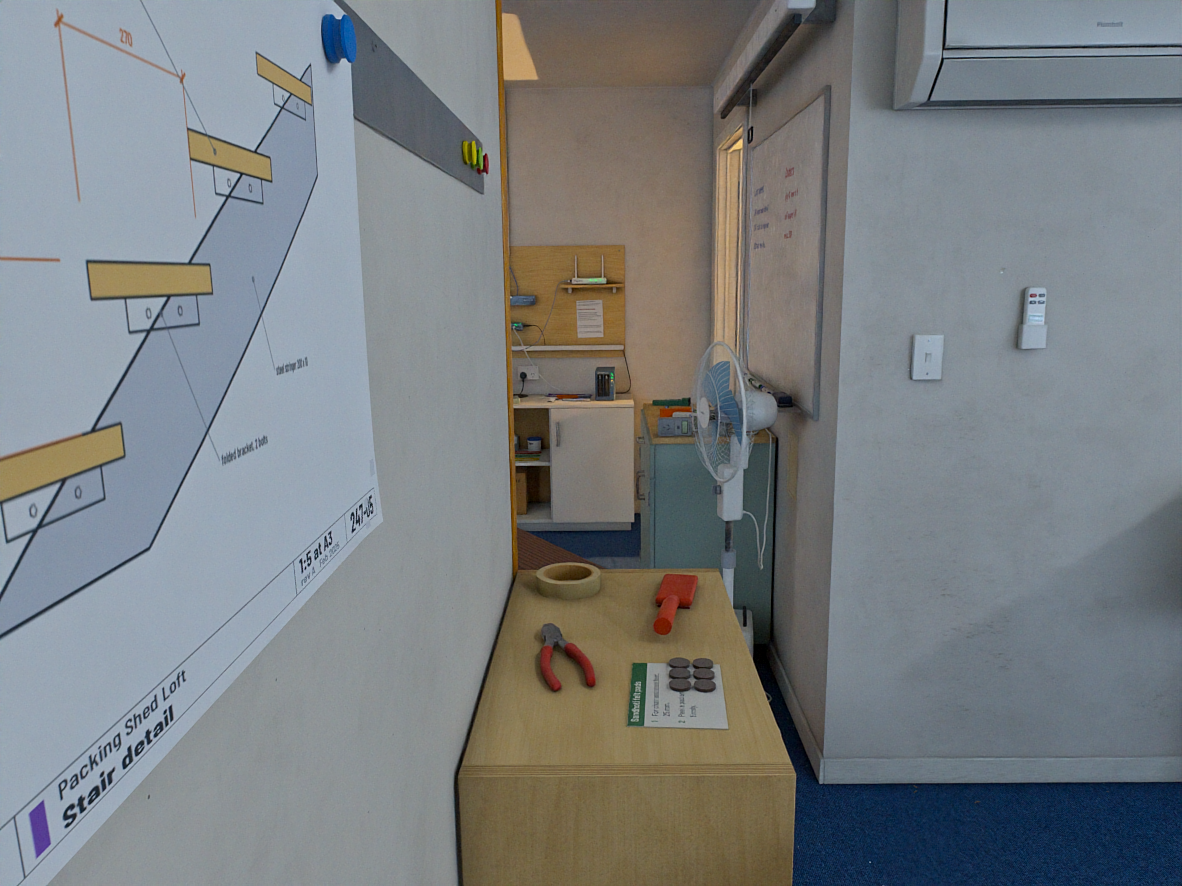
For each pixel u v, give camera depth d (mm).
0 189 211
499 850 844
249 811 362
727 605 1241
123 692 260
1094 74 1962
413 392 678
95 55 251
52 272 230
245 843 358
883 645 2399
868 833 2250
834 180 2290
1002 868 2114
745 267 3754
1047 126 2141
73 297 239
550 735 900
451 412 843
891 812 2336
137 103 273
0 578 209
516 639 1134
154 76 284
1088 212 2179
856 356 2250
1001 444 2292
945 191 2172
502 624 1186
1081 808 2344
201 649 310
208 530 317
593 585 1282
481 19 1076
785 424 2945
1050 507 2323
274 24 387
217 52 330
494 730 911
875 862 2140
